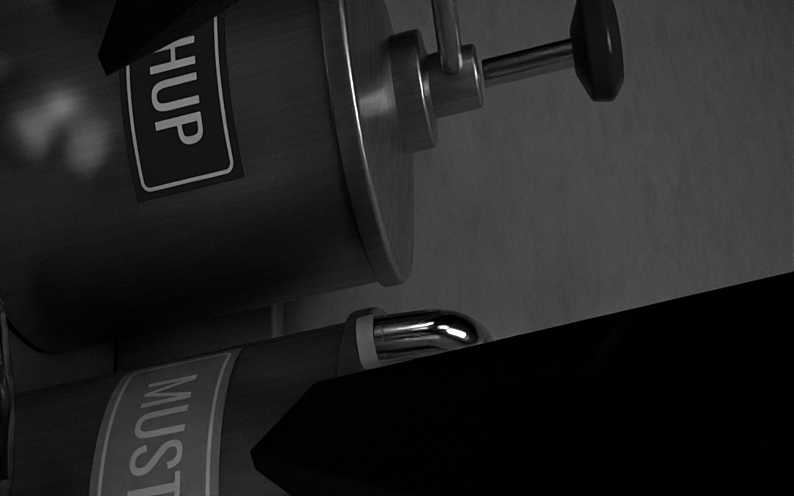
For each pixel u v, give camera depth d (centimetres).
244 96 45.1
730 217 59.0
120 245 47.1
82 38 47.4
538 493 7.1
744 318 8.2
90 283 48.1
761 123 61.1
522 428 7.9
